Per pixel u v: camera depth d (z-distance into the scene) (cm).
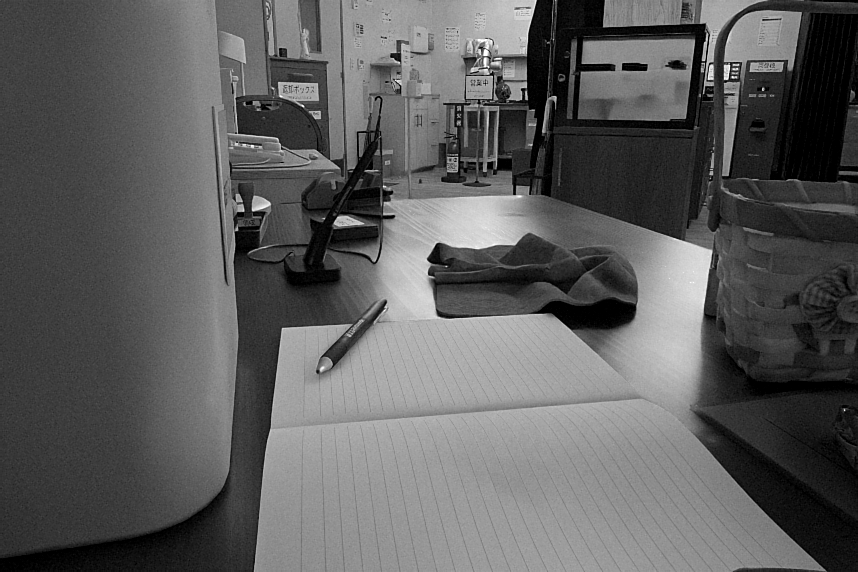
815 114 596.4
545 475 29.9
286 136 250.6
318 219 87.1
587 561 25.1
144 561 25.3
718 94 39.7
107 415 24.4
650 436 32.9
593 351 44.7
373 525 26.7
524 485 29.2
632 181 297.6
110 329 23.5
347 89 700.0
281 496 28.1
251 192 84.8
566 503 28.2
